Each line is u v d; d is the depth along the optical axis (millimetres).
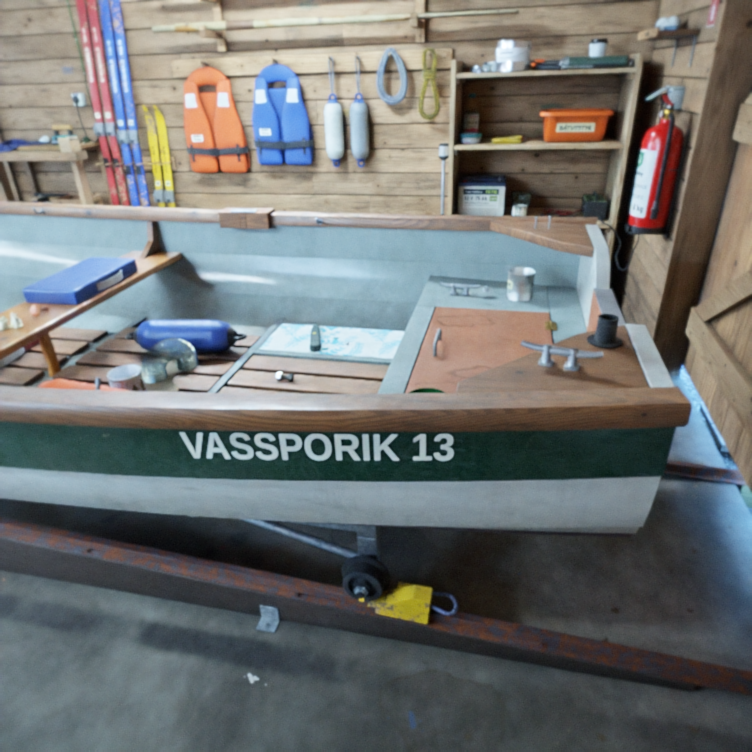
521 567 1624
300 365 1820
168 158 3819
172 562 1515
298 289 2215
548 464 907
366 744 1209
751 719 1230
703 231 2284
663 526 1750
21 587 1615
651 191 2326
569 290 1866
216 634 1459
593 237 1656
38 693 1332
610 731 1217
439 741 1210
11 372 1837
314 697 1303
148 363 1863
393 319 2083
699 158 2171
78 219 2361
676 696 1280
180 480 1019
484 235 1947
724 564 1611
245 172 3787
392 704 1283
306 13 3270
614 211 3014
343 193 3702
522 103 3239
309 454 936
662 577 1577
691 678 1285
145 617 1512
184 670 1373
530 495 958
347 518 1054
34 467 1042
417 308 1766
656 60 2900
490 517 1007
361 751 1197
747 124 1978
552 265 1901
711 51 2063
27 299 1814
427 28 3172
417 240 2036
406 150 3494
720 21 1973
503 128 3321
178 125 3734
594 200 3143
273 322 2177
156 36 3509
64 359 1927
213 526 1811
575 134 2974
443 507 995
